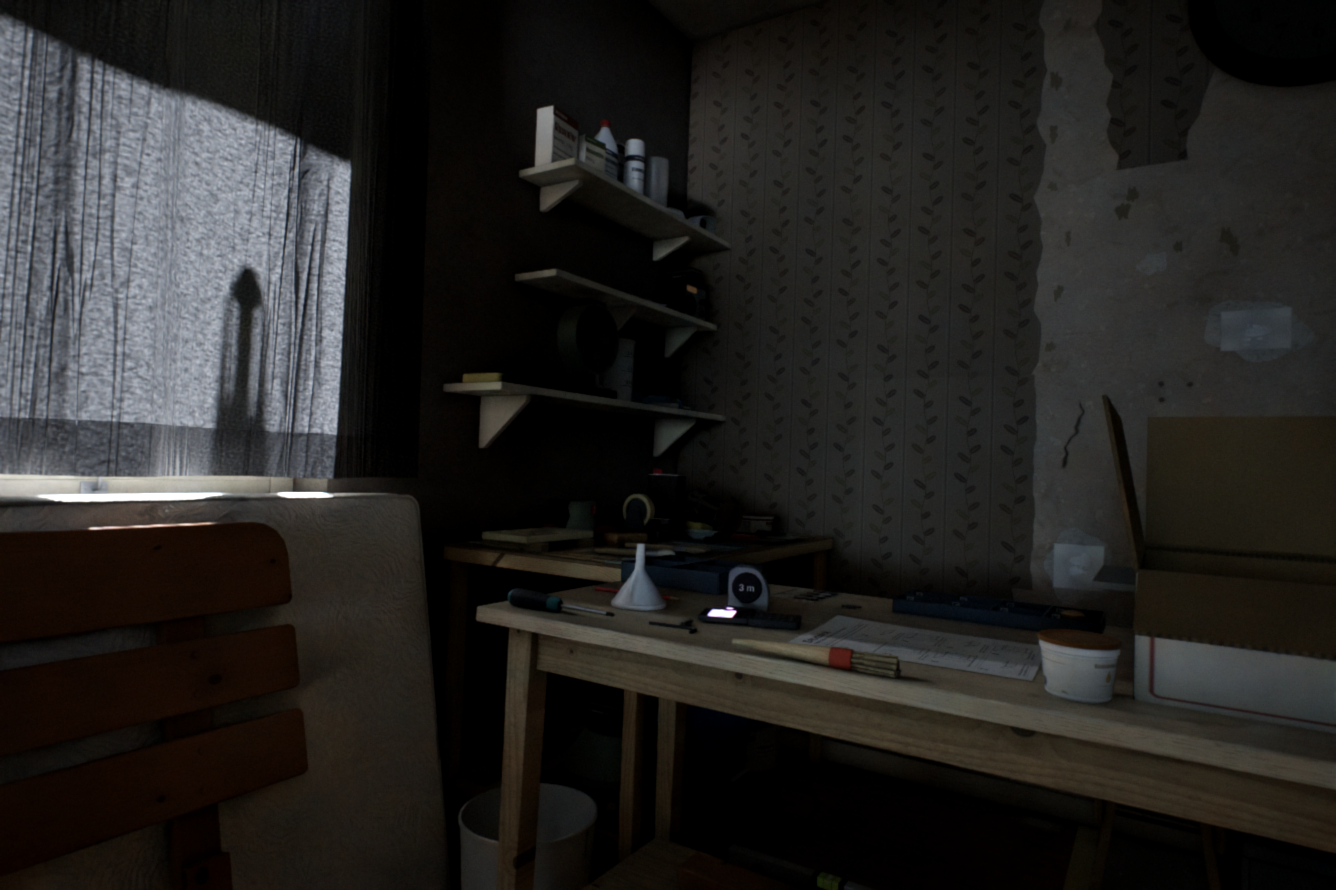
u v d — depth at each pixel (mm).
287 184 1532
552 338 2335
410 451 1771
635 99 2682
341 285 1554
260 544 1343
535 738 1203
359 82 1610
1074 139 2260
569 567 1740
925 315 2469
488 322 2112
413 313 1778
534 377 2270
